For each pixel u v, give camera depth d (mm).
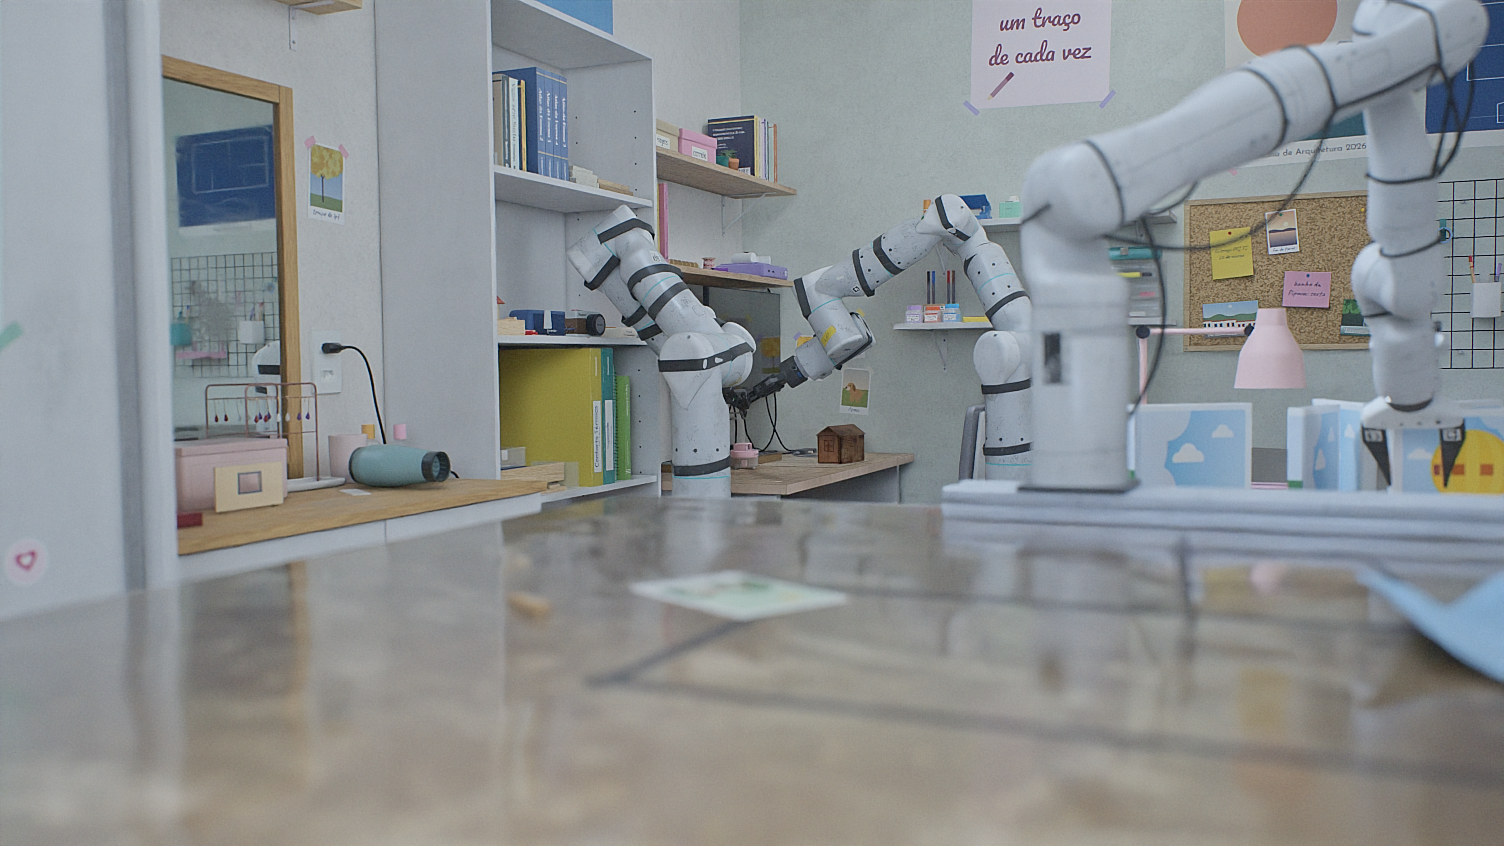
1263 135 1234
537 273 3144
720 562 1011
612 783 483
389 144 2621
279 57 2386
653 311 2769
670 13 3818
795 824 438
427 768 504
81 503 1401
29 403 1343
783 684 628
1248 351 2180
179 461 1960
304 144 2447
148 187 1438
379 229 2644
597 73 3196
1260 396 3669
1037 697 598
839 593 871
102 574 1426
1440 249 1462
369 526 1970
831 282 3170
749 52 4262
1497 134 3399
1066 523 1223
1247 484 2026
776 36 4220
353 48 2569
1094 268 1237
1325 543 1074
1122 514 1200
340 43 2534
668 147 3431
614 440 3027
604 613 811
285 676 656
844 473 3486
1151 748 518
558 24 2801
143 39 1430
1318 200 3575
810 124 4186
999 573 944
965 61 3969
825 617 790
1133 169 1192
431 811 455
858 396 4164
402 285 2624
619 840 425
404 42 2593
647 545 1109
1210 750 514
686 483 2663
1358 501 1117
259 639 745
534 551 1082
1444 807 447
